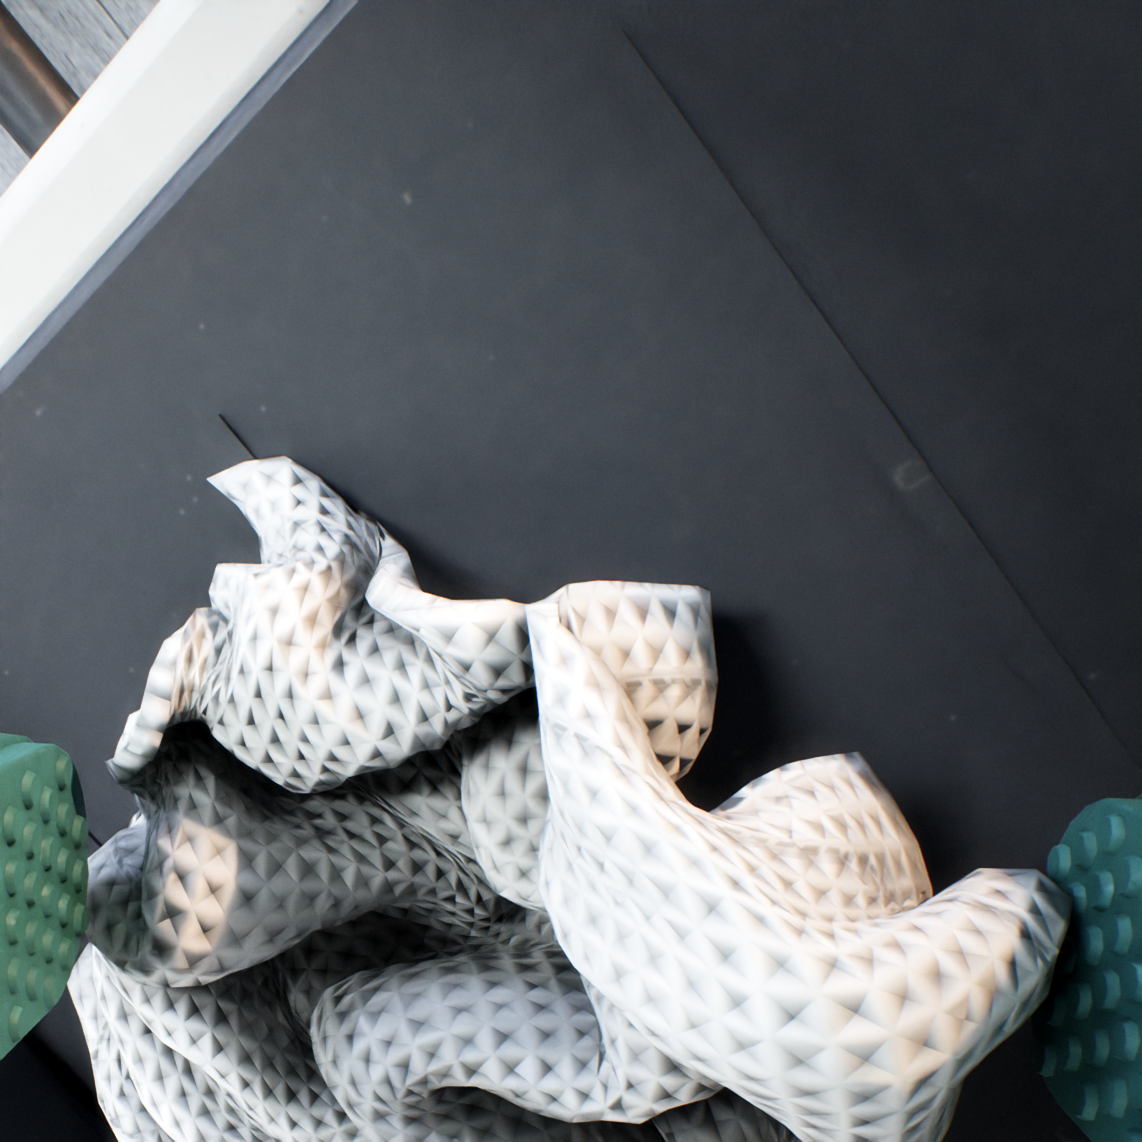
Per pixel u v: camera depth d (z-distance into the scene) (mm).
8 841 109
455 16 109
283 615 112
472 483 128
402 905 148
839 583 123
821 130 106
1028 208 105
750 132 108
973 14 100
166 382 131
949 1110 103
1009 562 118
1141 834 94
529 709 122
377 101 114
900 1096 89
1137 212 103
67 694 152
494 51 110
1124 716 122
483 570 132
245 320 126
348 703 113
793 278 111
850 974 86
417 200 117
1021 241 106
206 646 117
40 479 140
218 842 123
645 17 106
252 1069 144
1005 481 115
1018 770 127
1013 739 125
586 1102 116
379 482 130
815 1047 88
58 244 149
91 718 153
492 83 111
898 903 103
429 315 121
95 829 161
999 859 131
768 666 128
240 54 135
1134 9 97
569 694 97
